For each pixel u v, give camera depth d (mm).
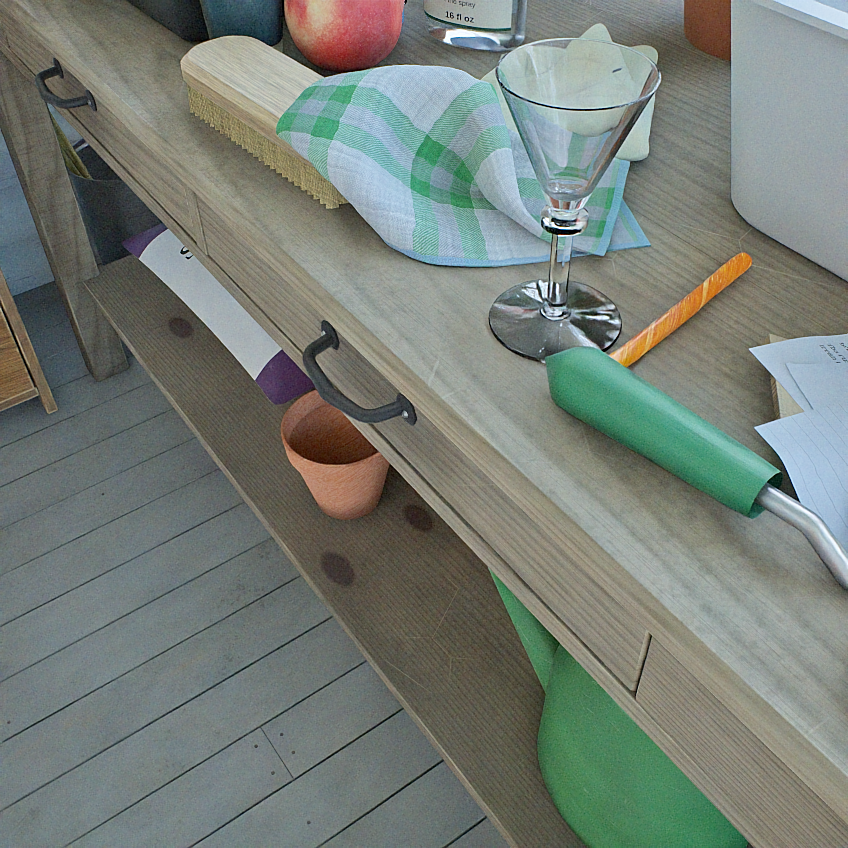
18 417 1531
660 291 492
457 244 513
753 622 349
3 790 1089
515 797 871
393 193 515
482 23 683
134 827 1057
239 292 739
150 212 1595
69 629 1244
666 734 471
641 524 383
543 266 509
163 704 1165
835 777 309
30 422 1523
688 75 669
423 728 929
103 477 1435
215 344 1340
